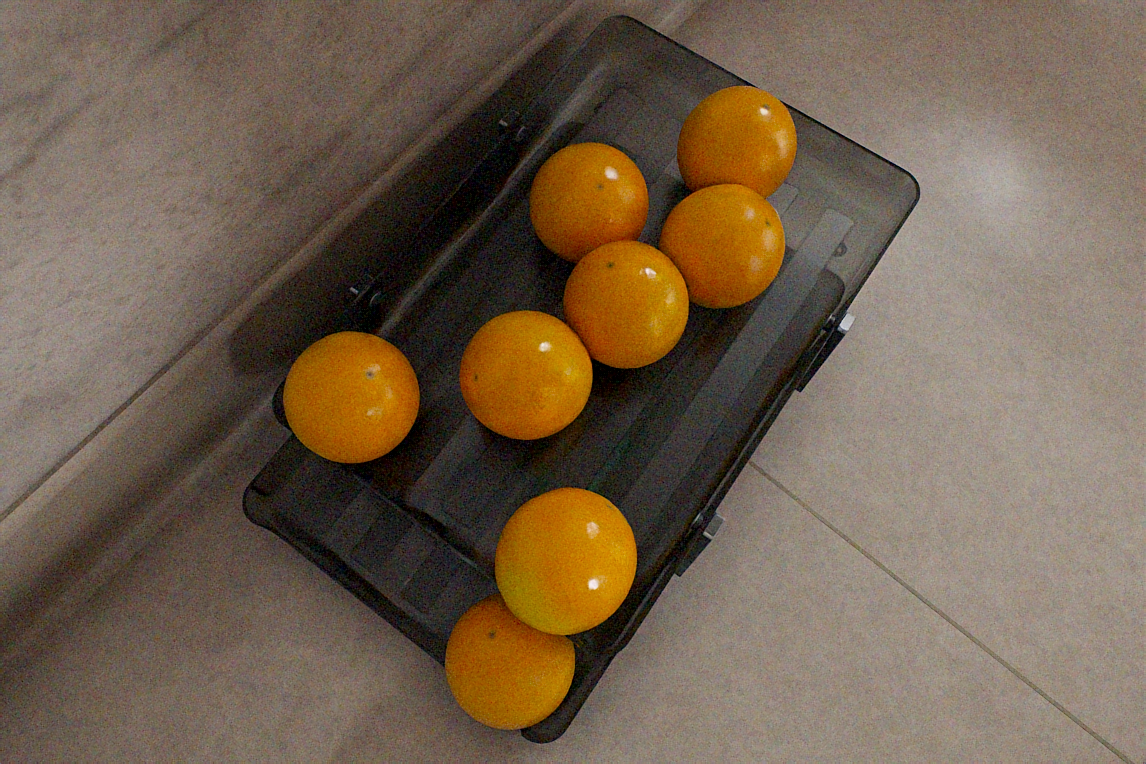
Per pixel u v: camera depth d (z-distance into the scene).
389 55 0.461
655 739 0.515
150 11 0.328
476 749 0.512
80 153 0.344
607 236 0.497
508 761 0.510
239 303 0.495
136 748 0.512
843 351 0.605
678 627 0.538
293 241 0.502
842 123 0.674
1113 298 0.620
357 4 0.416
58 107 0.323
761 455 0.578
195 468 0.567
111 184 0.367
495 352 0.451
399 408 0.458
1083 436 0.583
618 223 0.495
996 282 0.625
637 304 0.462
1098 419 0.588
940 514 0.564
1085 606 0.543
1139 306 0.618
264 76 0.398
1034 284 0.624
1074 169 0.659
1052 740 0.516
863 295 0.620
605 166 0.489
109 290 0.407
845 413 0.588
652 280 0.465
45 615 0.534
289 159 0.450
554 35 0.580
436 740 0.514
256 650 0.532
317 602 0.542
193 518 0.561
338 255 0.547
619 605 0.438
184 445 0.547
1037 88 0.686
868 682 0.527
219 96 0.383
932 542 0.557
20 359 0.390
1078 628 0.539
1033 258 0.632
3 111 0.307
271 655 0.531
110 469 0.499
